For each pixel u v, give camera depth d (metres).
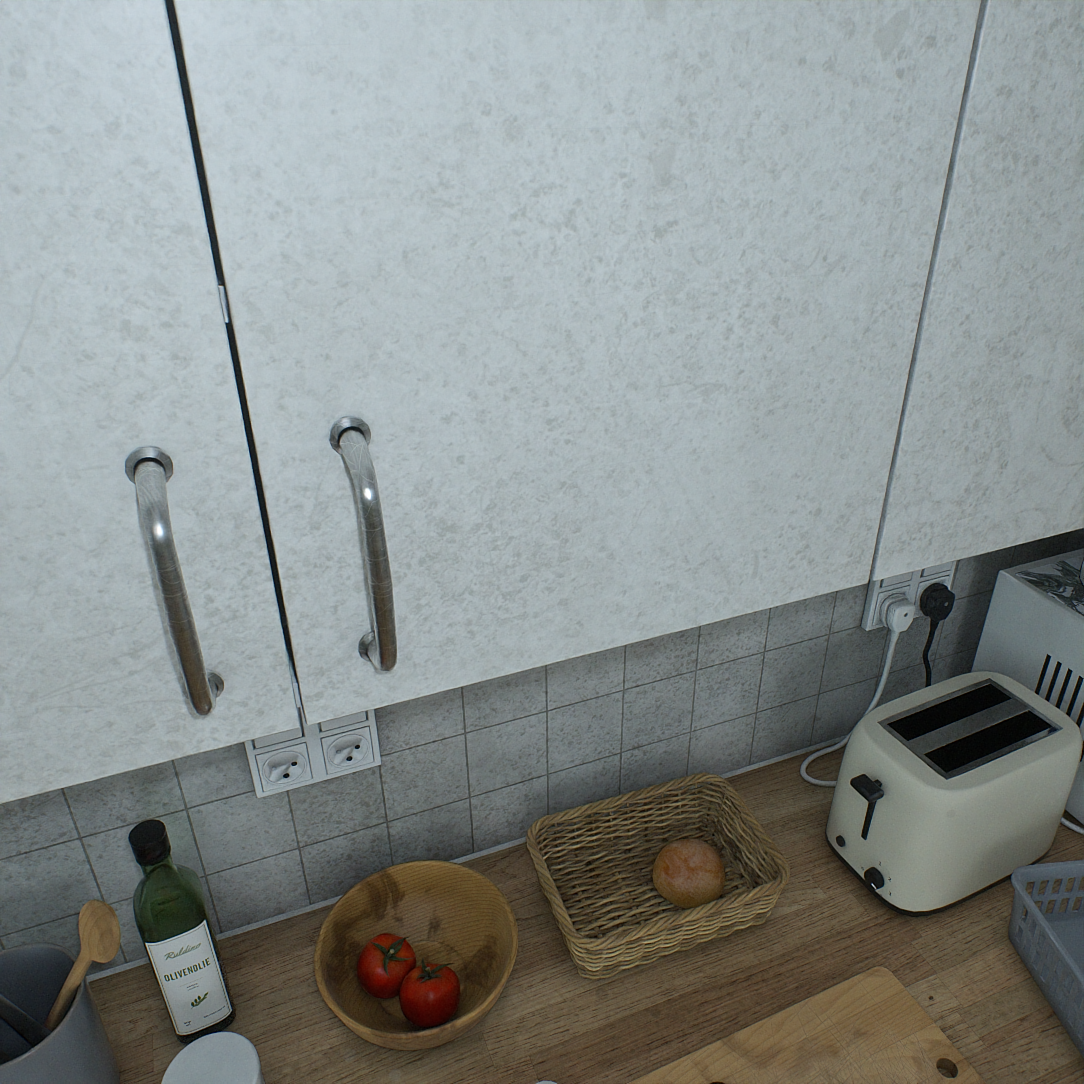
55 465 0.405
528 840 1.046
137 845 0.807
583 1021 0.943
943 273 0.546
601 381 0.491
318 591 0.484
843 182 0.491
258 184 0.384
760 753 1.255
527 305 0.455
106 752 0.481
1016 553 1.266
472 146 0.410
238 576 0.463
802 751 1.285
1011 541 0.689
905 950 1.012
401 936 1.016
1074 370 0.628
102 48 0.343
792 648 1.179
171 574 0.403
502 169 0.419
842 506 0.604
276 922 1.050
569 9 0.399
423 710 0.994
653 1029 0.935
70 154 0.354
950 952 1.009
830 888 1.085
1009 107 0.509
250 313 0.407
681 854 1.060
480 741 1.047
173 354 0.402
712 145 0.453
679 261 0.475
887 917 1.050
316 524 0.466
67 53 0.340
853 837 1.078
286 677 0.501
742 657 1.150
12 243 0.361
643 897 1.068
